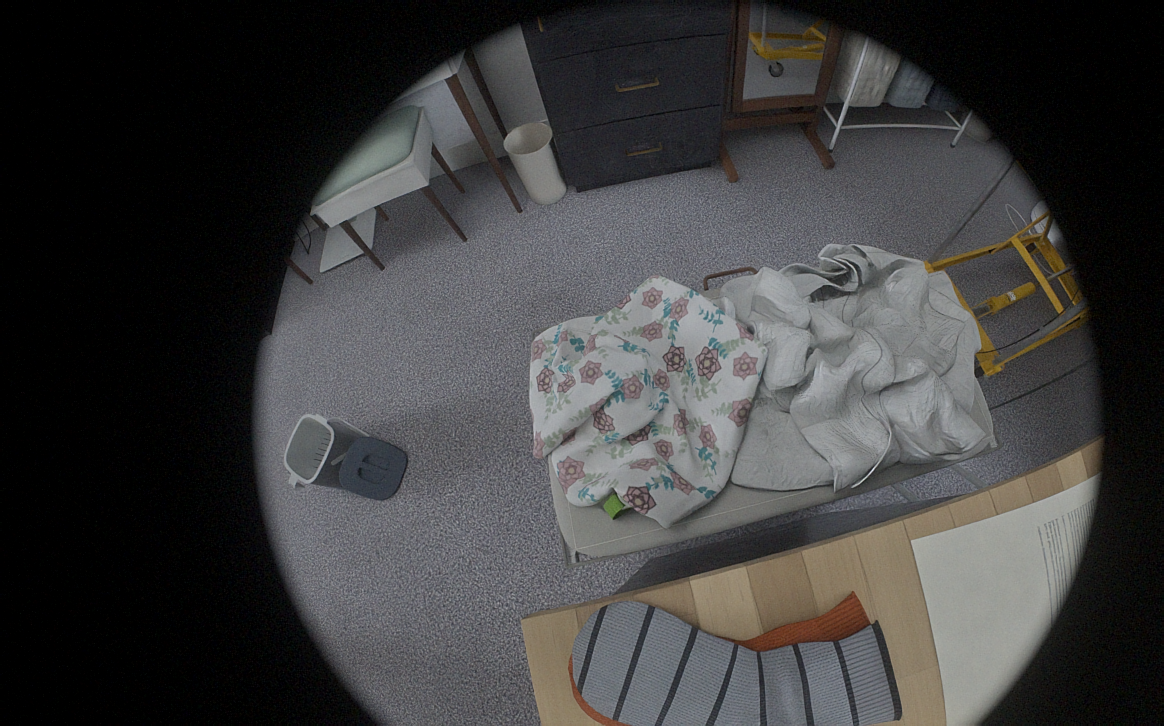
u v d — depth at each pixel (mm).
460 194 1499
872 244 1385
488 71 1190
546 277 1359
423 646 1012
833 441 459
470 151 1486
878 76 1222
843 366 430
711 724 219
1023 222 1441
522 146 1326
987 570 259
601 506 479
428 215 1472
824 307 519
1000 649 241
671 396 508
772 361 454
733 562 529
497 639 1021
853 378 442
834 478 437
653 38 938
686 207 1442
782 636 246
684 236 1400
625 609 245
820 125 1588
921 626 251
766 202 1446
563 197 1471
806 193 1460
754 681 224
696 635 239
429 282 1369
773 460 478
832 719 220
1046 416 1181
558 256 1385
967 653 243
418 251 1416
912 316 492
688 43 973
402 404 1229
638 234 1406
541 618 258
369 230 1436
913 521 272
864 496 1121
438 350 1284
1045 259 1383
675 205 1445
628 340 530
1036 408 1191
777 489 474
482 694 976
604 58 968
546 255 1388
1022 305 1310
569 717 239
